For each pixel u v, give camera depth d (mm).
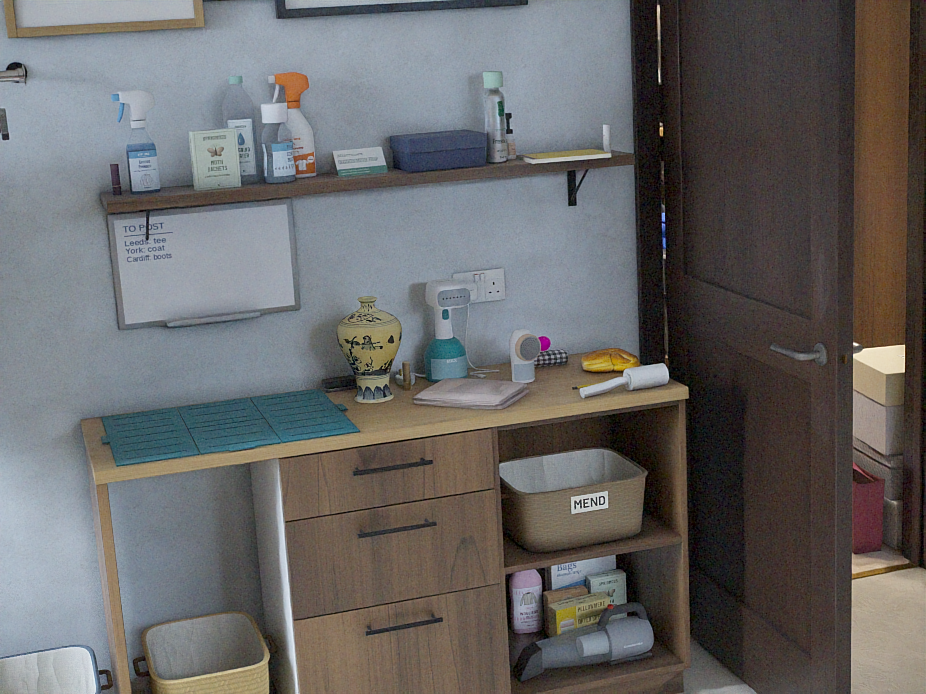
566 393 3596
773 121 3377
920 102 4274
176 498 3734
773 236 3443
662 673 3764
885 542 4797
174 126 3544
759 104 3432
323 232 3714
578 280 3965
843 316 3195
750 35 3434
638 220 3960
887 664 3941
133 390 3643
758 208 3498
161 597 3775
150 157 3423
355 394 3700
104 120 3489
